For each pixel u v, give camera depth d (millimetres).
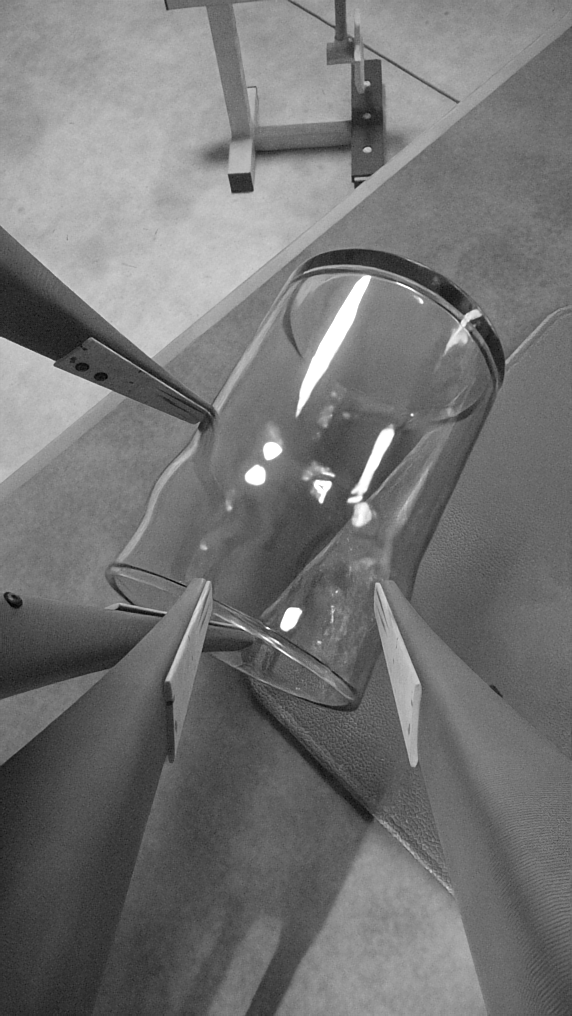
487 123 328
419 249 307
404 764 229
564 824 70
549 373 273
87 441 292
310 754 238
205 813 235
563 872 64
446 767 87
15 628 117
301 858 226
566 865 64
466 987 209
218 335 303
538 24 1451
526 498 256
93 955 68
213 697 248
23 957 56
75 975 62
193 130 1457
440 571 250
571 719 228
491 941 66
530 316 289
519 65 345
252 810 233
